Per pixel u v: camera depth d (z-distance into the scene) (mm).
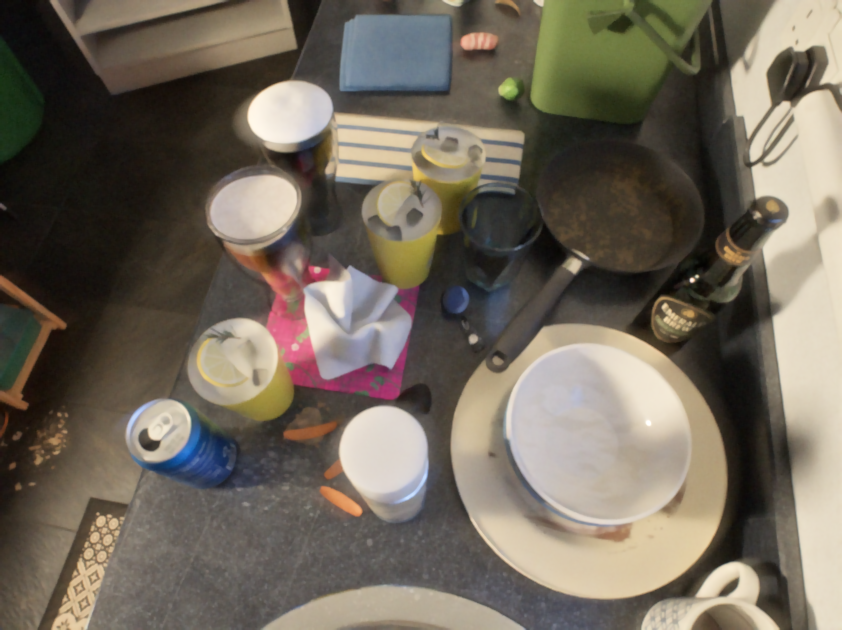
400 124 739
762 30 635
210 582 504
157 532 524
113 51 1999
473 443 530
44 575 1336
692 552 481
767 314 533
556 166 676
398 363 596
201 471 485
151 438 482
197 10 2094
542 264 651
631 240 658
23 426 1508
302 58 820
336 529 523
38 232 1805
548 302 566
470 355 601
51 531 1383
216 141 1969
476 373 561
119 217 1825
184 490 541
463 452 526
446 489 538
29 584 1327
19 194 1880
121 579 506
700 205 633
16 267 1745
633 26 609
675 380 554
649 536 490
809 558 427
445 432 564
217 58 2105
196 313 1658
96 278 1720
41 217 1833
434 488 539
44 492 1427
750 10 673
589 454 507
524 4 868
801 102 473
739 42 693
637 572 476
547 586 477
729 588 493
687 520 494
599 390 522
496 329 614
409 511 461
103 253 1762
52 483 1437
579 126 748
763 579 455
